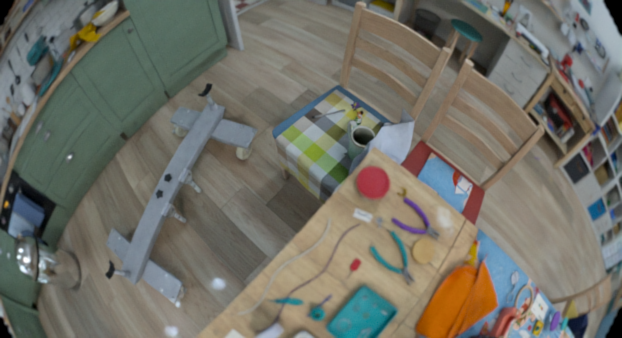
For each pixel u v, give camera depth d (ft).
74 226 3.963
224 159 4.726
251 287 1.519
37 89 2.237
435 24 6.111
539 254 3.588
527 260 3.587
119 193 4.400
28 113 1.852
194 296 3.595
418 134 4.957
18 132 1.652
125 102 4.181
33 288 2.267
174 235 4.062
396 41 2.529
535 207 4.122
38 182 2.548
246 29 6.705
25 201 2.026
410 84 5.603
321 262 1.596
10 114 1.385
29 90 1.793
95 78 3.116
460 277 1.449
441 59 2.164
